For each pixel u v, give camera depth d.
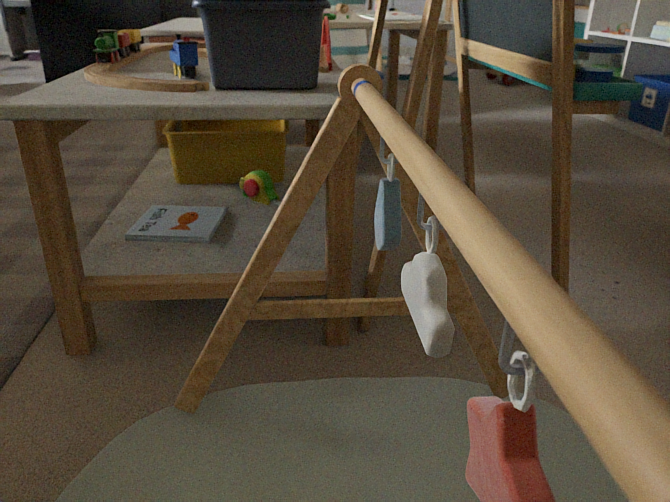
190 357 0.941
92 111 0.759
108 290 0.899
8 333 0.991
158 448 0.736
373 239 1.395
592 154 2.160
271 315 0.734
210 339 0.740
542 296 0.180
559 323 0.167
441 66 1.741
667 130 2.278
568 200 0.899
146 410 0.822
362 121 0.632
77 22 2.655
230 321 0.730
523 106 3.036
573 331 0.162
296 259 0.991
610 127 2.599
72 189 1.690
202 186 1.343
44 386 0.867
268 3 0.808
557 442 0.757
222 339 0.740
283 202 0.667
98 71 0.959
